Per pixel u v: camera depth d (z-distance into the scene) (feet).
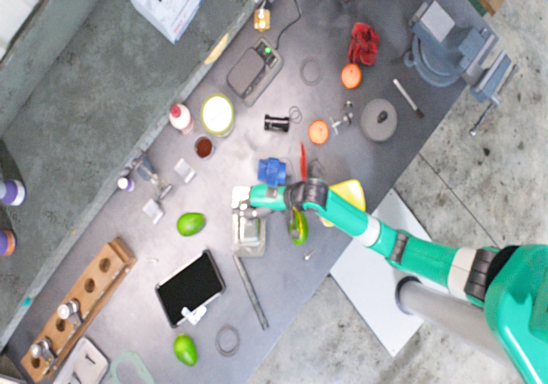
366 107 5.082
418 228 7.029
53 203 2.676
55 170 2.687
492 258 3.042
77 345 4.928
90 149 2.693
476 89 4.566
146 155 4.685
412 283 6.677
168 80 2.712
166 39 2.726
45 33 2.475
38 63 2.592
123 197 5.114
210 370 5.001
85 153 2.691
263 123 5.150
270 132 5.143
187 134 5.097
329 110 5.153
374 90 5.162
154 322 5.034
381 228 4.507
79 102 2.709
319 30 5.205
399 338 6.938
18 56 2.381
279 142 5.136
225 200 5.104
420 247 4.203
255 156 5.129
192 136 5.147
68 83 2.716
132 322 5.036
